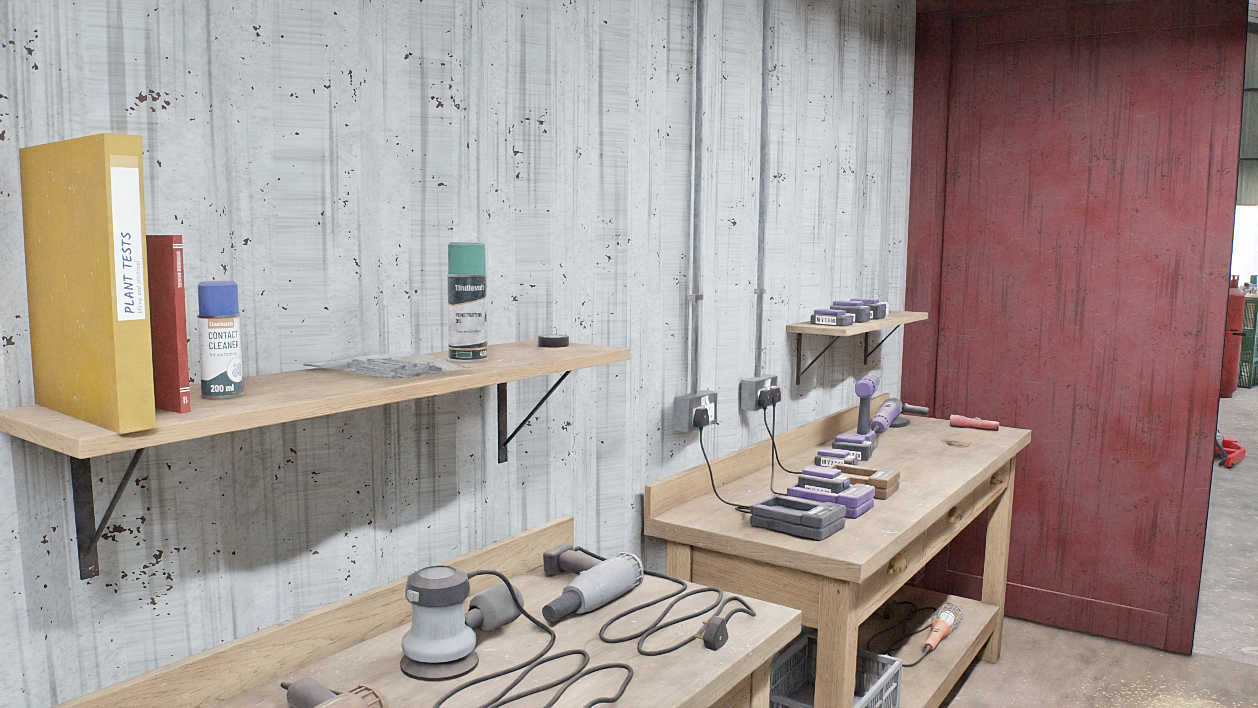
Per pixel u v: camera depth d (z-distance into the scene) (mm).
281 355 1451
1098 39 3375
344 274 1496
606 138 2083
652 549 2407
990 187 3662
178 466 1286
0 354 1083
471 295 1511
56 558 1180
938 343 3835
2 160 1073
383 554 1644
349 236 1497
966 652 2980
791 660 2655
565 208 1945
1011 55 3562
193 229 1276
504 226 1849
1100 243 3447
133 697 1214
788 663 2636
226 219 1342
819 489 2320
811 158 2982
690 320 2398
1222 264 3205
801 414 3088
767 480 2606
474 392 1767
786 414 2928
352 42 1467
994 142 3635
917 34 3644
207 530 1330
